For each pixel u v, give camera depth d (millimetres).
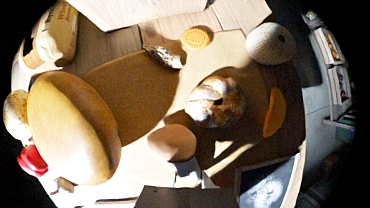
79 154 154
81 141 152
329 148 1151
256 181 269
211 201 153
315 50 1013
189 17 233
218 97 230
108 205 260
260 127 258
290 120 259
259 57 214
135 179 268
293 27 985
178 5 196
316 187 1074
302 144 266
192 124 256
